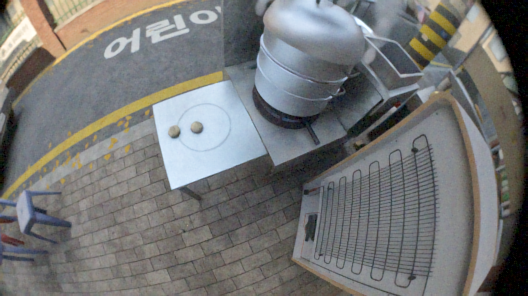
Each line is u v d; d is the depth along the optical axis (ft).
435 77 8.027
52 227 2.923
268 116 2.536
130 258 3.121
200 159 2.291
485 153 0.477
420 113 0.999
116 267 2.975
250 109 2.603
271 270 3.321
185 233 3.481
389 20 4.321
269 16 1.336
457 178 0.602
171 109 2.526
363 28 1.874
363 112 2.119
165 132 2.390
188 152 2.312
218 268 3.274
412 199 1.082
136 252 3.196
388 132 1.462
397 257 1.029
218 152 2.340
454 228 0.522
